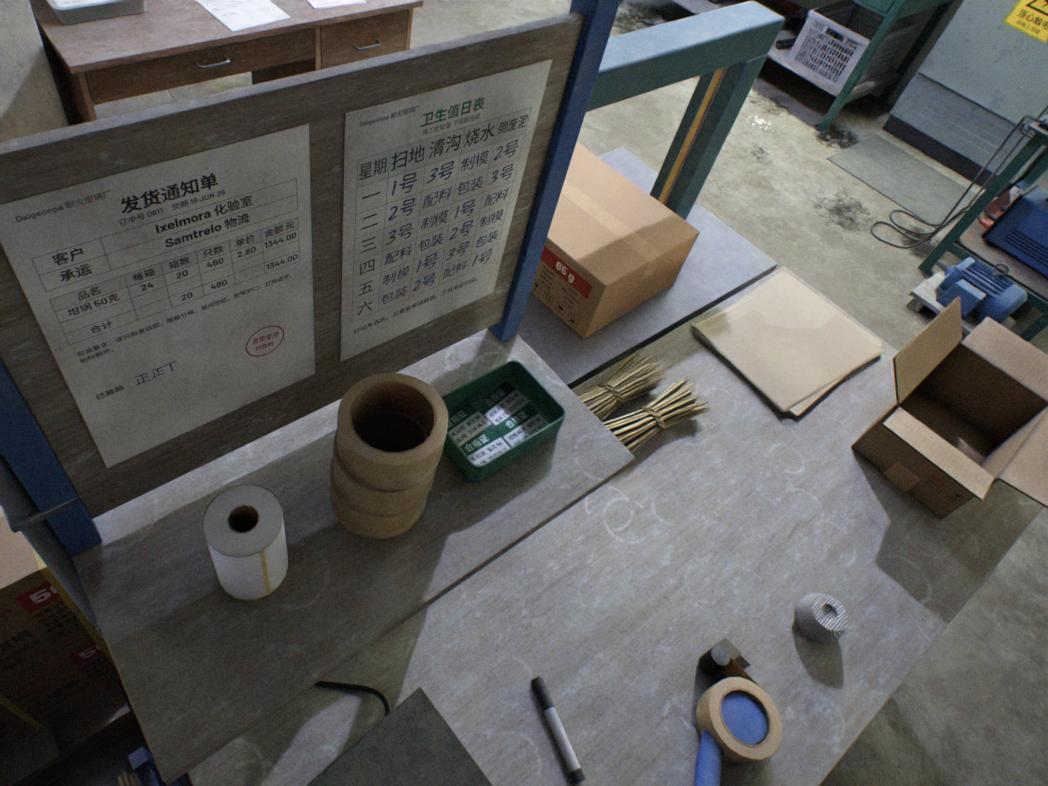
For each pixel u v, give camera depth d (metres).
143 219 0.472
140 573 0.668
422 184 0.623
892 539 1.255
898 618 1.157
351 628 0.661
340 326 0.696
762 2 4.362
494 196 0.703
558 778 0.940
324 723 0.946
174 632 0.638
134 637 0.630
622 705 1.011
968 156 3.601
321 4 2.348
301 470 0.762
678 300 1.628
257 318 0.610
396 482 0.644
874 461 1.350
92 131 0.413
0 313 0.456
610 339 1.517
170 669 0.617
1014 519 1.320
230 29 2.169
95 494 0.641
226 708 0.603
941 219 3.371
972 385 1.421
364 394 0.670
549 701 0.986
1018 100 3.334
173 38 2.093
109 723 1.463
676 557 1.177
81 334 0.506
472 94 0.584
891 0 3.312
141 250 0.488
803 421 1.410
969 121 3.540
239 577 0.624
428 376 0.870
